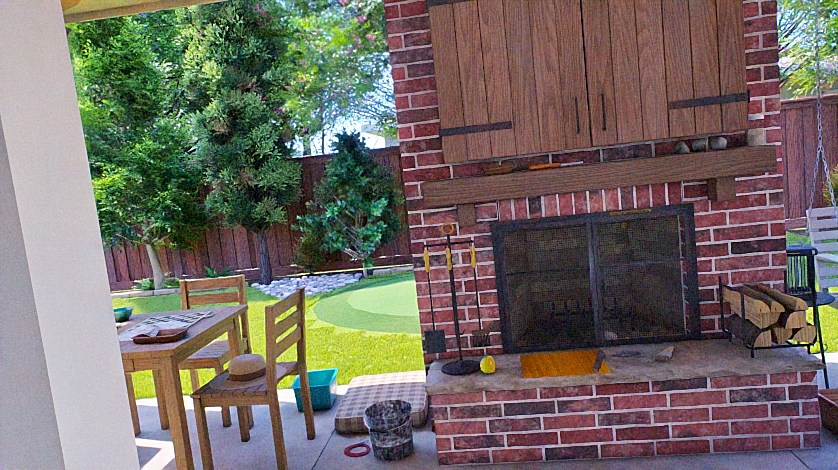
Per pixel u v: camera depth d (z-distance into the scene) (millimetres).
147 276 10048
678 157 2853
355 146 8609
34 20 317
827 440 2831
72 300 325
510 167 3001
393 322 5819
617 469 2773
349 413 3512
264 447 3419
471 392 2910
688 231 3057
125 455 356
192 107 8567
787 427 2768
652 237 3431
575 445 2889
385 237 8644
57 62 331
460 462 2961
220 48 8220
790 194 8785
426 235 3236
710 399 2791
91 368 334
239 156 8217
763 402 2769
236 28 8319
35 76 314
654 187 3078
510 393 2891
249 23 8280
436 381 2950
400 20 3113
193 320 3375
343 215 9299
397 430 3070
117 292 9959
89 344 334
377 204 8383
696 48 2769
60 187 324
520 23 2839
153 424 3957
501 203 3172
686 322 3205
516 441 2916
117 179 8309
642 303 3614
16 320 286
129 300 8995
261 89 9197
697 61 2775
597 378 2811
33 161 306
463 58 2886
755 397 2767
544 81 2859
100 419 338
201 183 9750
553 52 2839
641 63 2803
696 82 2787
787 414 2762
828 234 3616
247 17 8329
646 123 2832
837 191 8032
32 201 303
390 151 9322
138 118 9076
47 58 324
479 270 3228
